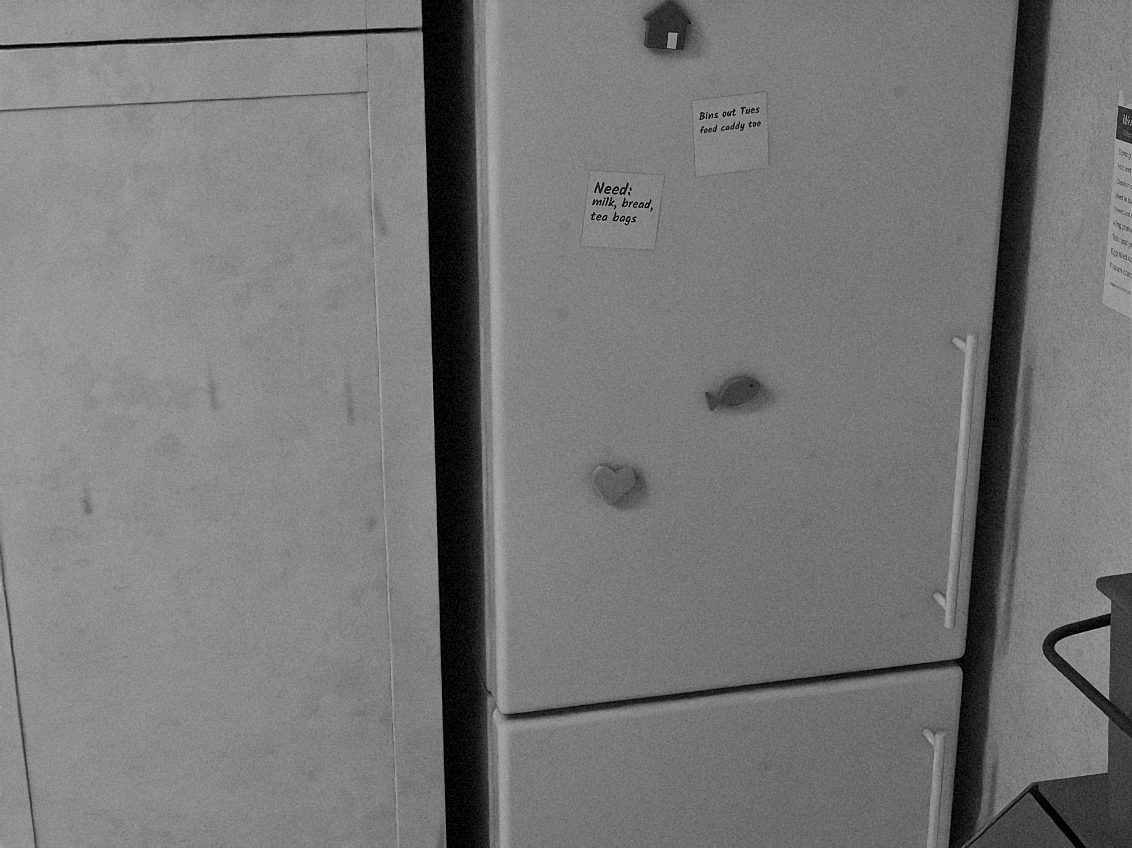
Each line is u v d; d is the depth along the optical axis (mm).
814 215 1943
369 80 1821
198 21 1764
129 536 1931
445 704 2446
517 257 1884
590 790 2127
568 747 2100
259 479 1942
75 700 1981
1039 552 2079
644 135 1870
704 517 2037
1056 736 2078
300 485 1955
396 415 1949
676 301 1941
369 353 1921
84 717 1990
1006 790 2215
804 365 2001
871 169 1939
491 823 2190
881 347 2015
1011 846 1536
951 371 2045
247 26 1776
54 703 1977
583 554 2019
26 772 1995
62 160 1783
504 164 1847
